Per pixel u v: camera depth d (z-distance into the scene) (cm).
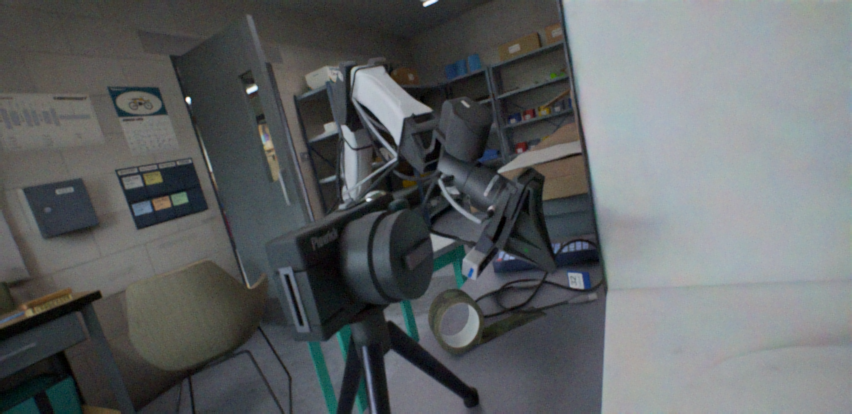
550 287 52.8
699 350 32.8
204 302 156.8
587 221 82.0
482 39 557.7
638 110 40.8
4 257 189.7
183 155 273.4
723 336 33.7
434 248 85.7
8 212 195.1
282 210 267.0
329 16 430.0
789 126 35.9
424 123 55.9
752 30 35.3
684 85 38.5
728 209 39.5
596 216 45.4
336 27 446.9
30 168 204.0
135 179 243.5
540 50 486.4
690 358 32.2
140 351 157.0
